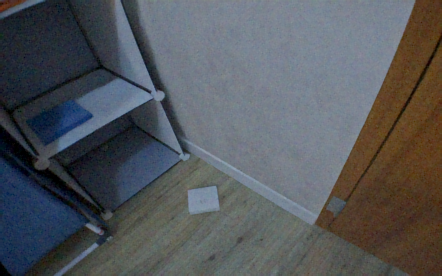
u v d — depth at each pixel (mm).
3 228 445
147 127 1042
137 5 564
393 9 263
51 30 693
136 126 1133
